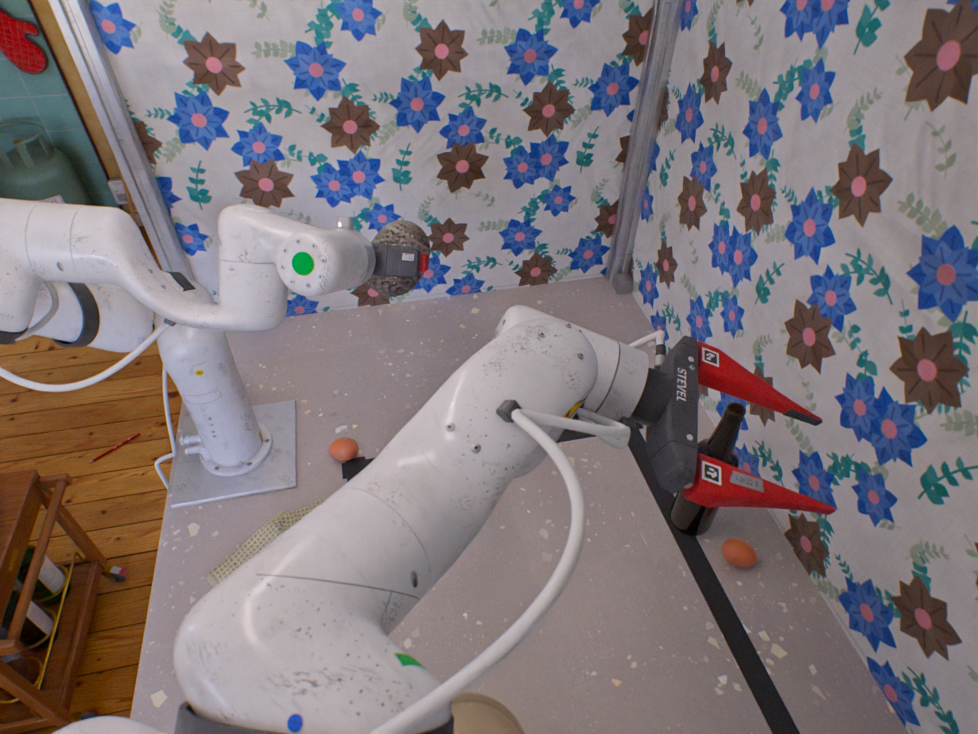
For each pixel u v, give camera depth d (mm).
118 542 1963
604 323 1460
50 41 2628
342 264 706
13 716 1512
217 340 965
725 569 1028
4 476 1512
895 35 725
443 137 1252
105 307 872
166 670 908
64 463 2174
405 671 309
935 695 808
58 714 1489
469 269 1485
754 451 1122
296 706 286
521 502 1113
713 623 965
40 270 680
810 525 999
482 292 1538
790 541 1057
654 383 567
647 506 1110
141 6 1003
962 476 722
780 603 988
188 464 1152
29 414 2328
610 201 1441
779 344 1009
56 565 1721
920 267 735
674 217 1281
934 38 680
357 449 1159
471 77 1185
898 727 867
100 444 2233
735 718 872
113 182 3031
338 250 701
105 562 1815
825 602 991
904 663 850
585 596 992
